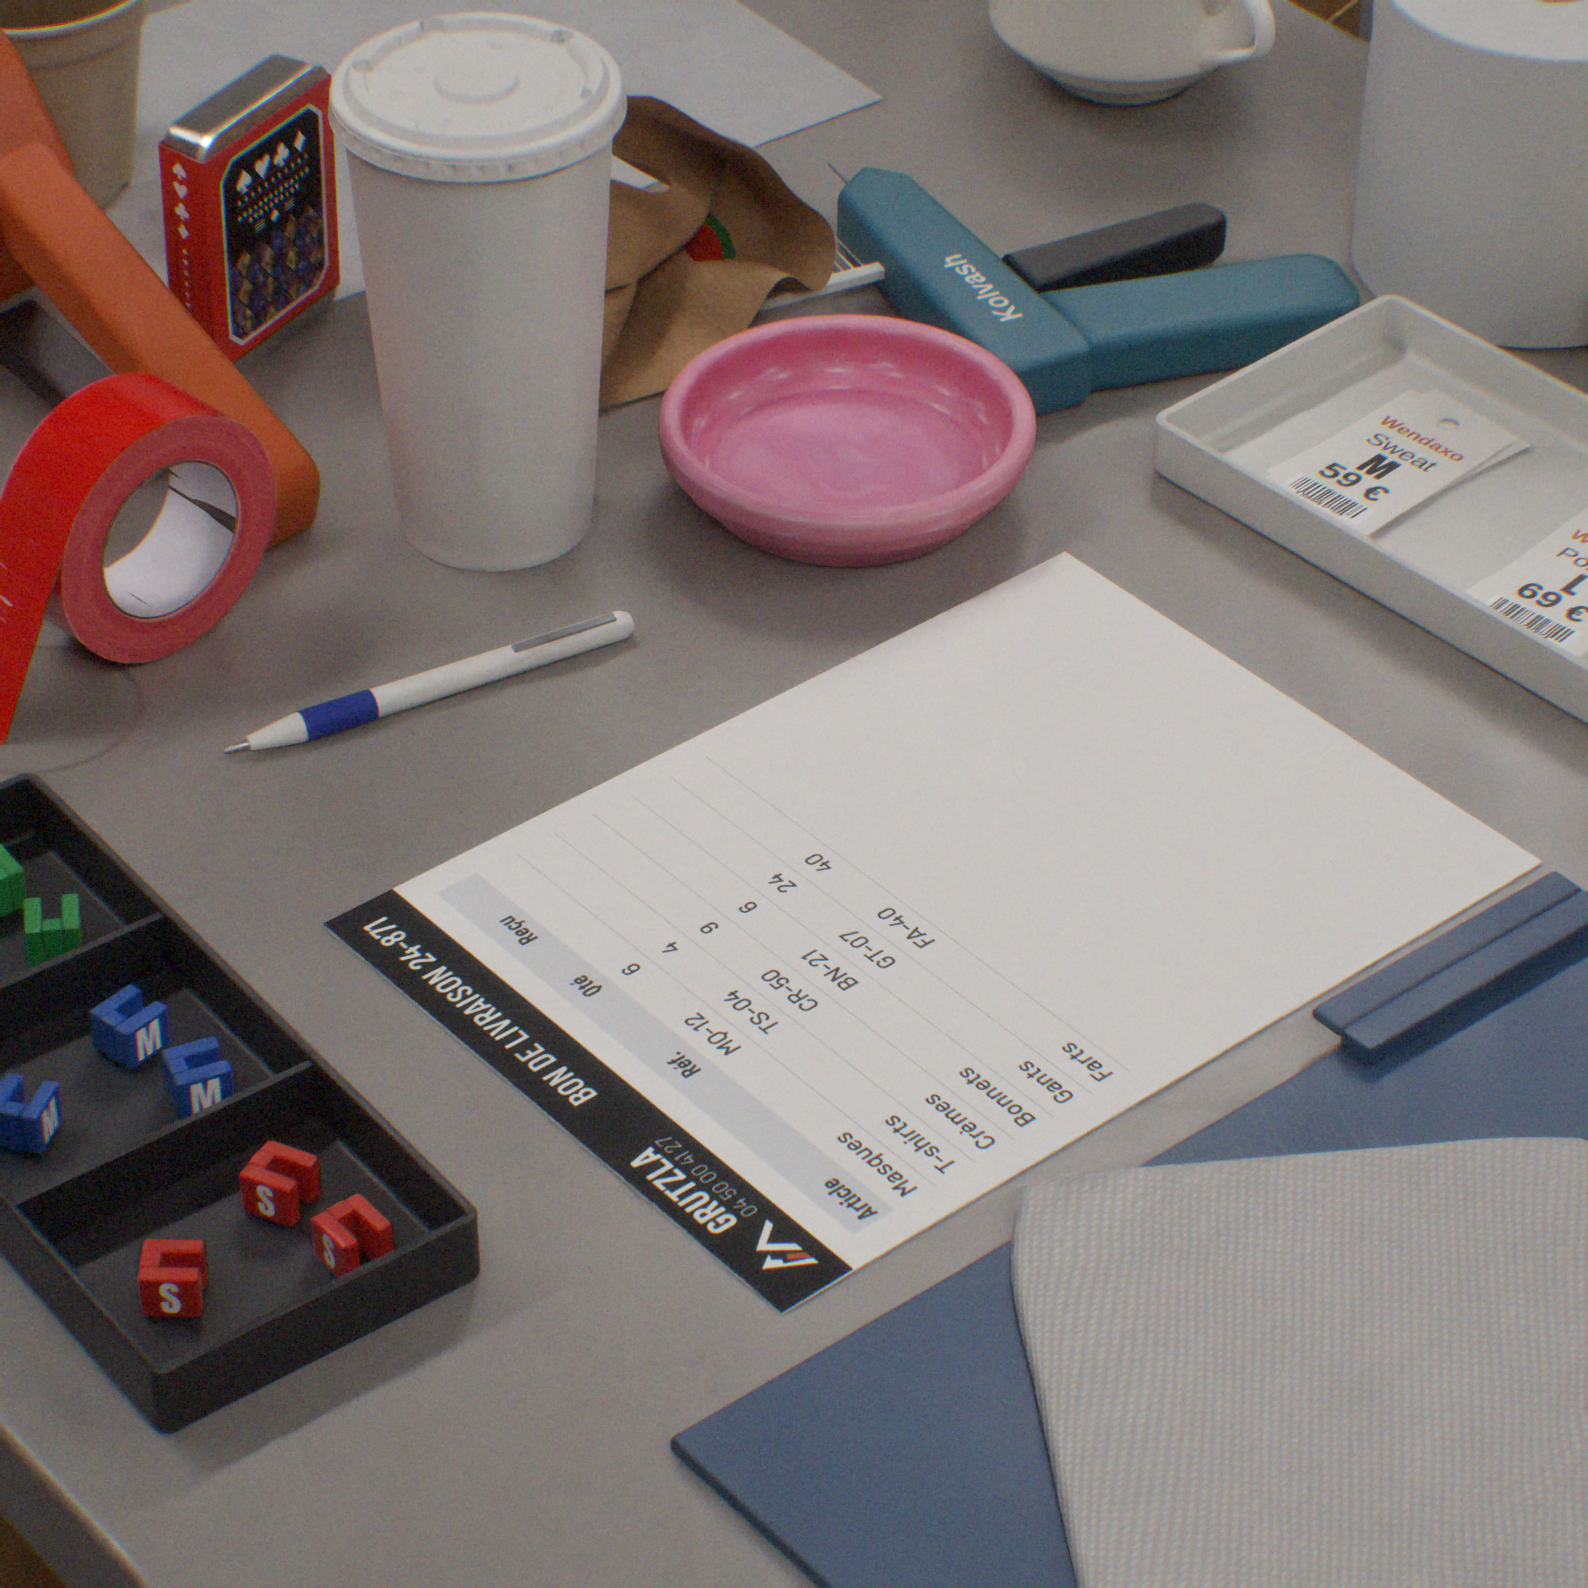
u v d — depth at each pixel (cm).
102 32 158.1
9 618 138.2
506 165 135.0
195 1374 114.8
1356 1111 124.8
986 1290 119.2
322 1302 116.5
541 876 133.3
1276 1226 120.4
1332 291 155.4
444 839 134.9
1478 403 153.4
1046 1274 119.2
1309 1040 127.9
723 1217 121.9
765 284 154.0
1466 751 138.5
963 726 139.2
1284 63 172.6
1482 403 153.4
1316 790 136.8
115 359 146.7
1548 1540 111.7
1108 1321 117.7
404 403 142.5
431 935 131.2
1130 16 164.6
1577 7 152.2
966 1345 117.5
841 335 152.2
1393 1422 114.8
